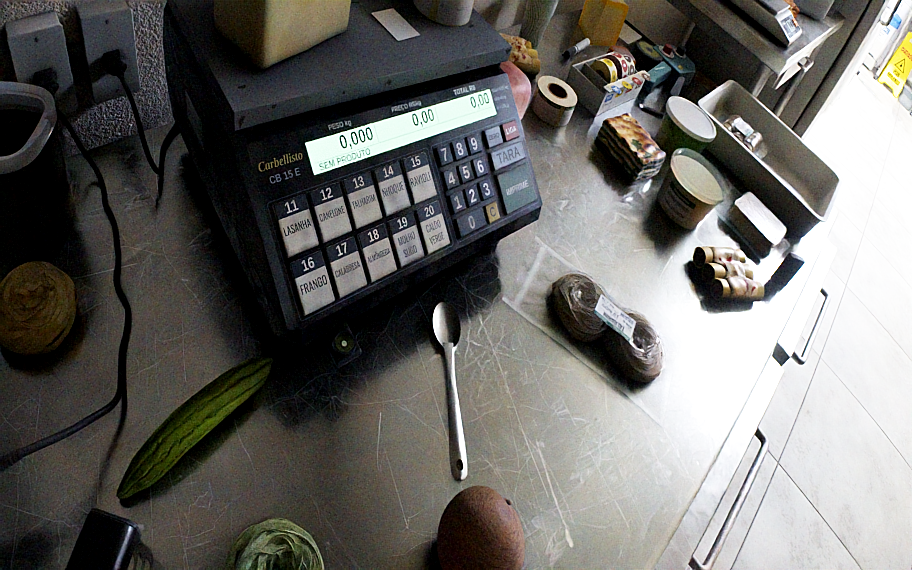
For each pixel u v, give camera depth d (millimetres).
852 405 1860
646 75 1169
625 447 651
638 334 739
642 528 591
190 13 579
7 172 495
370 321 667
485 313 722
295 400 581
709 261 884
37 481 463
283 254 524
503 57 722
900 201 3190
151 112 872
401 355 649
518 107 943
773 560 1396
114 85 753
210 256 665
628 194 978
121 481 472
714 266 867
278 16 518
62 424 500
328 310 543
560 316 735
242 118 508
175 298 617
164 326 593
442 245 629
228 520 493
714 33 1655
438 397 628
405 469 566
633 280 839
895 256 2690
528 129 1021
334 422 578
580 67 1153
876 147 3635
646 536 586
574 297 740
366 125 594
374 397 607
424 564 514
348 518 522
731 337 820
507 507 482
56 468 475
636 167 987
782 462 1614
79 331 561
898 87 4727
